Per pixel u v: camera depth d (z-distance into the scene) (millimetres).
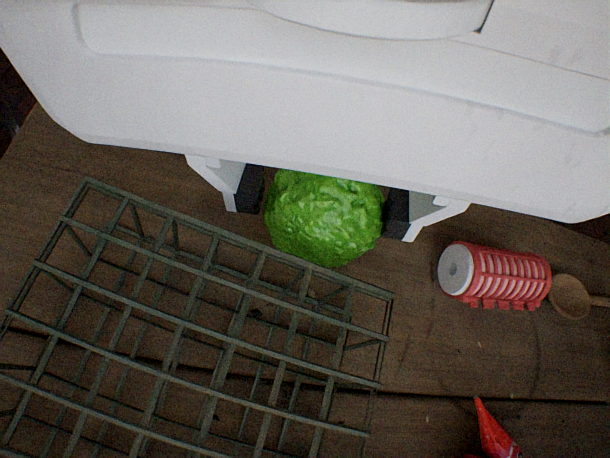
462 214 233
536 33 60
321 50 77
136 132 108
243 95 89
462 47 69
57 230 113
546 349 211
